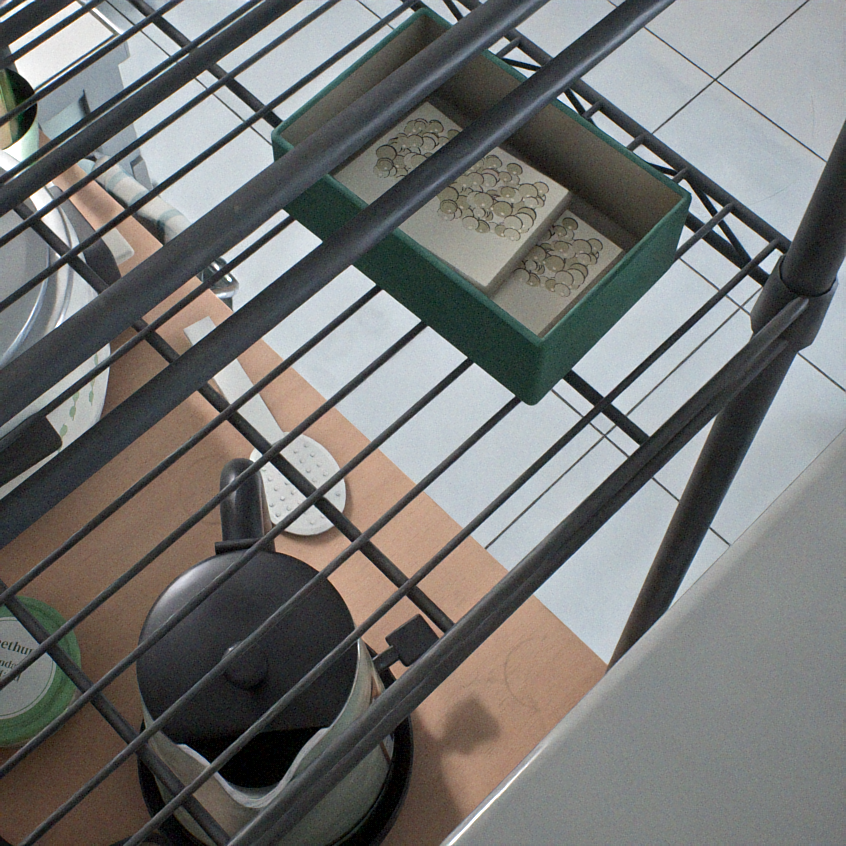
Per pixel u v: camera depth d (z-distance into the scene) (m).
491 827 0.309
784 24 2.309
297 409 1.054
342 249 0.205
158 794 0.907
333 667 0.737
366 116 0.184
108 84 1.270
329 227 0.496
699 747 0.317
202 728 0.723
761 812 0.311
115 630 0.974
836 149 0.443
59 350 0.168
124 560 0.998
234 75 0.546
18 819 0.916
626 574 1.871
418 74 0.188
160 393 0.194
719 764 0.316
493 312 0.450
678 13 2.317
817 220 0.469
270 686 0.730
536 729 0.946
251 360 1.072
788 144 2.198
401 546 1.005
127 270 1.108
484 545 1.888
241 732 0.724
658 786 0.313
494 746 0.941
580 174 0.505
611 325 0.491
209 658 0.735
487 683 0.960
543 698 0.956
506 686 0.960
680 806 0.311
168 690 0.730
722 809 0.311
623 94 2.239
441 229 0.488
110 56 1.221
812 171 2.175
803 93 2.244
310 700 0.728
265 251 2.096
